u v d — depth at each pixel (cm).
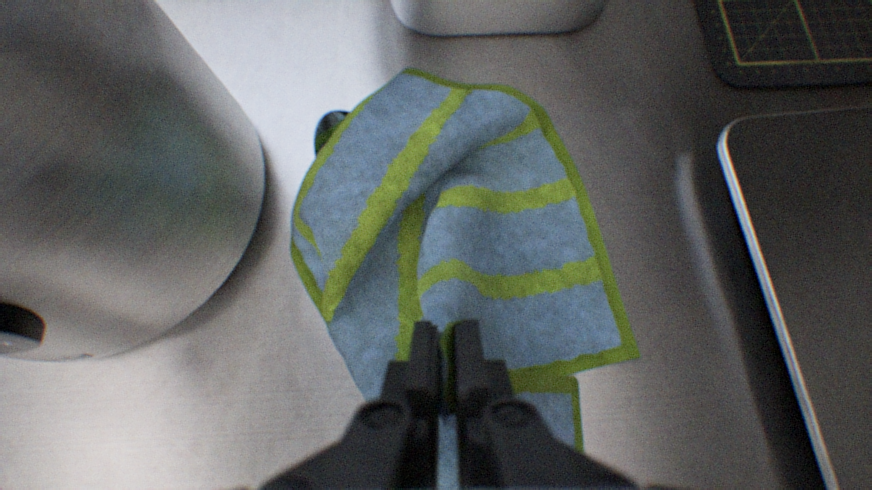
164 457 20.8
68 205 13.4
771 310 21.2
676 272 23.7
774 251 21.8
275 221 24.4
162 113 15.6
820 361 20.2
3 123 11.7
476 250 21.7
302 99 26.7
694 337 22.7
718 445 21.1
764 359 22.3
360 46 27.9
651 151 25.9
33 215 12.9
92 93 13.3
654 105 26.8
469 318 16.6
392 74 27.3
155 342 22.4
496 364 12.5
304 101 26.7
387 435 8.7
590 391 21.8
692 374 22.1
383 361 20.4
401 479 9.3
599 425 21.4
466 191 22.4
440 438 20.0
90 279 15.7
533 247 23.8
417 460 9.5
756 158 23.3
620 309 22.8
